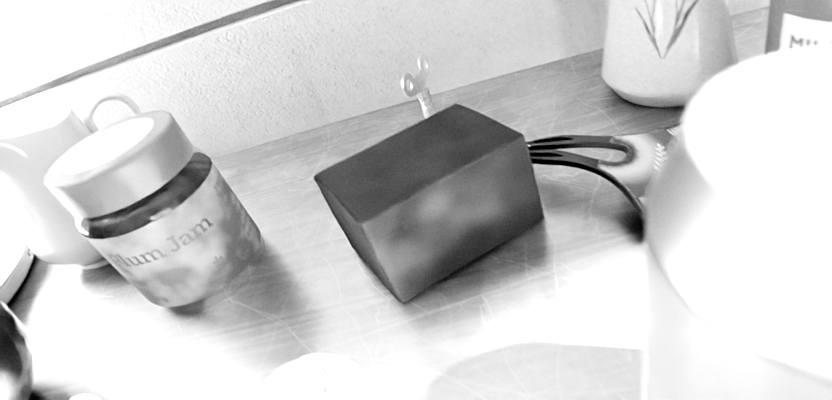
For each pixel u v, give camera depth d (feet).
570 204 0.765
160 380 0.700
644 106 0.922
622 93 0.916
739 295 0.203
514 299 0.650
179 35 1.173
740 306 0.203
